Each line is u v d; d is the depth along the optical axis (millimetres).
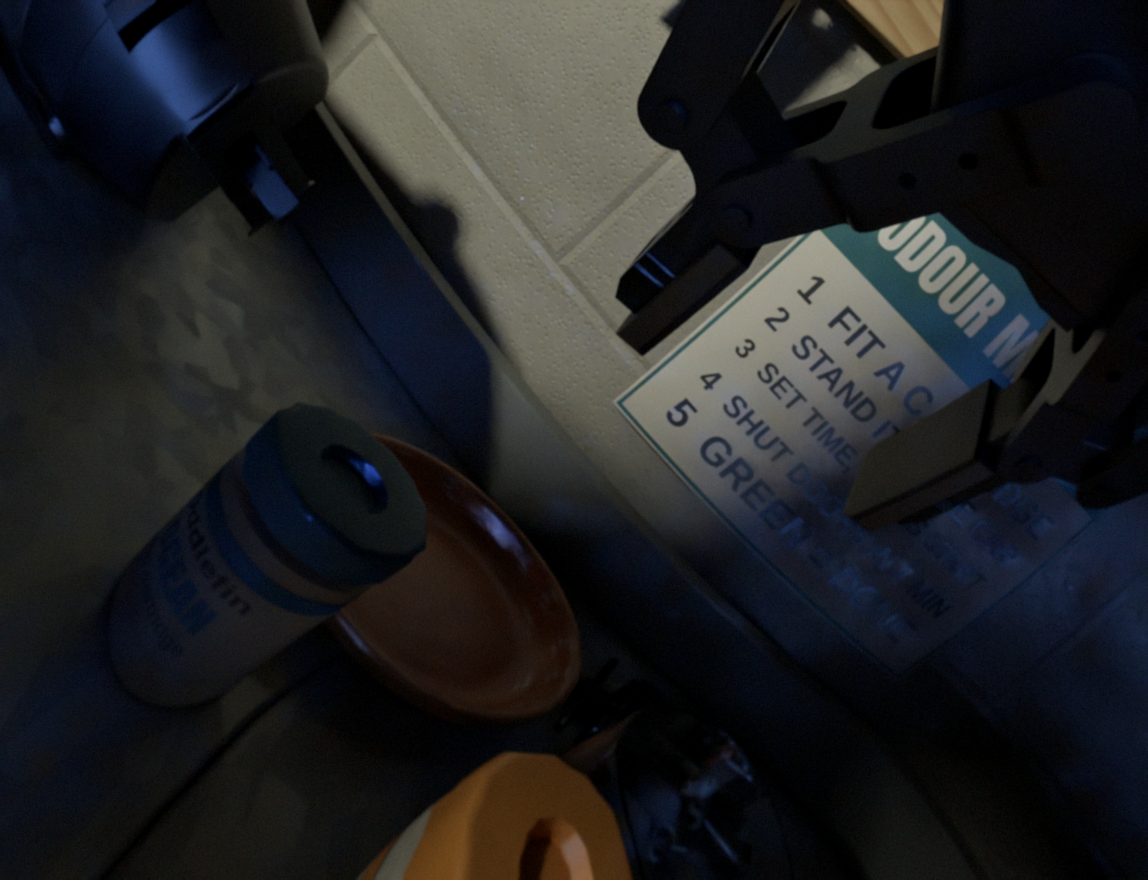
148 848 153
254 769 172
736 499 412
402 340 449
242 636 166
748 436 420
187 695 168
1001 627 361
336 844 175
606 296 463
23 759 149
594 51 500
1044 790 331
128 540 192
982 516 379
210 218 399
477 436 426
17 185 261
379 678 210
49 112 289
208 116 278
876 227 111
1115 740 329
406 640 249
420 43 528
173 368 282
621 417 444
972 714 349
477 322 458
